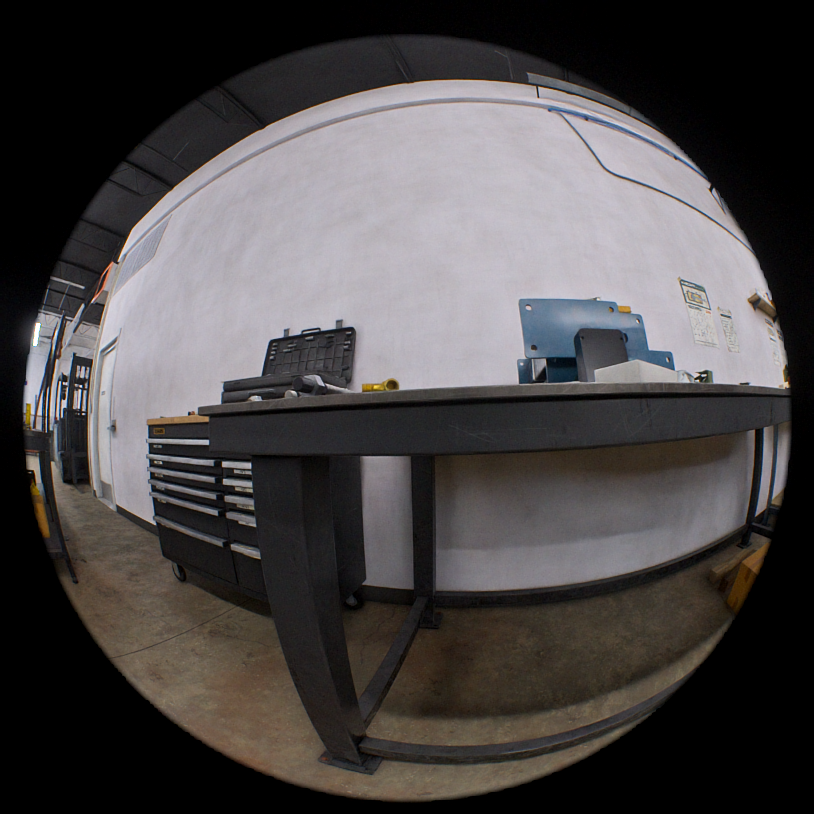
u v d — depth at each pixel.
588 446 0.276
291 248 1.784
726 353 1.083
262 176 1.981
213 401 1.849
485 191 1.512
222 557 1.183
